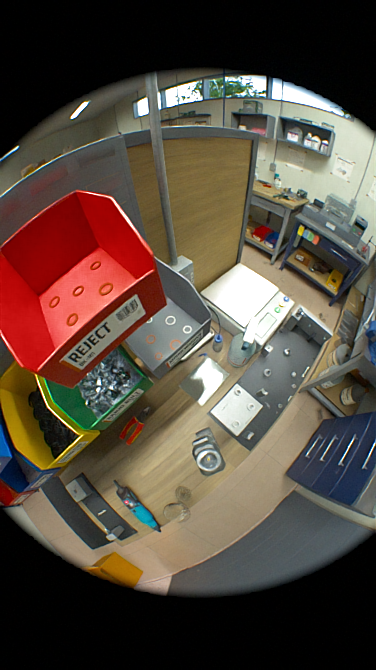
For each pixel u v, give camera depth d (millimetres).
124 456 487
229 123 1233
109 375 311
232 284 675
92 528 744
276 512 858
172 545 756
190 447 511
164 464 481
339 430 880
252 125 1111
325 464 732
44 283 206
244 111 884
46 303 200
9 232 114
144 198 275
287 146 1139
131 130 2009
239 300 639
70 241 202
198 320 367
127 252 166
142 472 463
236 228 578
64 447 242
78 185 154
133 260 169
